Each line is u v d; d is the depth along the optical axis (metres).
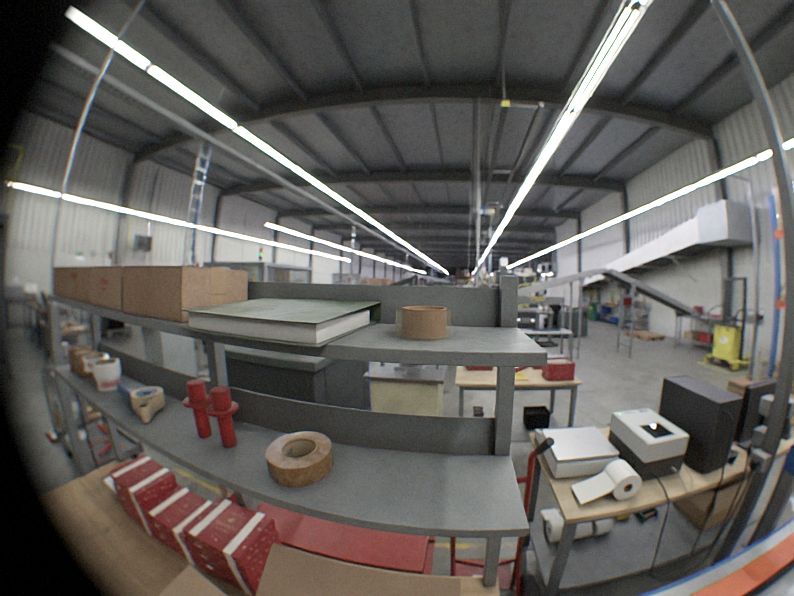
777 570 0.253
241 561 0.369
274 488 0.369
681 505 1.065
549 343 7.186
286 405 0.594
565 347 6.720
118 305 0.363
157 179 6.564
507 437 0.562
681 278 7.214
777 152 0.618
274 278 5.038
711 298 5.943
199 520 0.424
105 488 0.394
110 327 3.482
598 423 2.734
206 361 3.796
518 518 0.365
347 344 0.355
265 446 0.490
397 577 0.405
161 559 0.310
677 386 1.022
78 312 3.827
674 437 0.822
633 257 8.097
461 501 0.410
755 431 0.679
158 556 0.313
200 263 9.735
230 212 11.478
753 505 0.581
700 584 0.390
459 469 0.507
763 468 0.572
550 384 1.982
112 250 5.215
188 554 0.367
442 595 0.377
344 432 0.593
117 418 0.355
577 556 0.929
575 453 0.939
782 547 0.313
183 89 1.758
